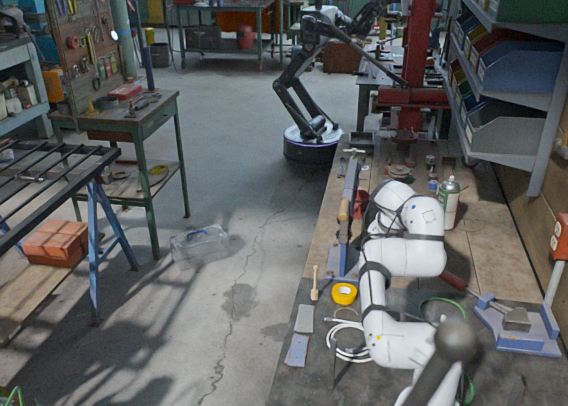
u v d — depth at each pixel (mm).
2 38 4269
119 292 2806
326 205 1854
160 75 6844
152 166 3266
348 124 5102
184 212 3578
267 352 2401
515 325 1242
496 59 1491
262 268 2987
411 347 862
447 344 349
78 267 3016
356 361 1185
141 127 2698
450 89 2056
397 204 1128
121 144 4703
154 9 9757
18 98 4612
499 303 1364
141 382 2252
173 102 3074
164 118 2887
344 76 6697
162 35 9321
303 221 3452
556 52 1324
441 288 1427
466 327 352
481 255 1566
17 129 5081
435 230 999
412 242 1015
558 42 1455
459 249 1596
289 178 4037
